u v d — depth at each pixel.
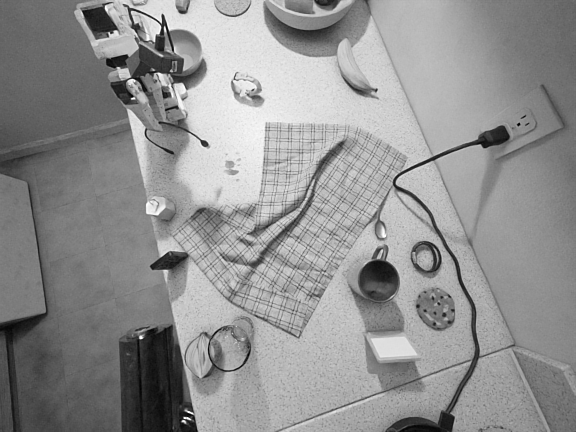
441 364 0.553
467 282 0.585
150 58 0.357
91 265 1.465
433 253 0.589
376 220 0.607
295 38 0.691
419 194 0.620
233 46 0.684
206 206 0.606
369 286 0.574
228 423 0.527
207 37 0.687
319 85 0.667
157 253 1.483
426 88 0.597
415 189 0.622
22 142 1.482
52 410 1.337
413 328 0.565
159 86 0.439
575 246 0.401
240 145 0.634
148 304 1.432
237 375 0.542
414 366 0.552
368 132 0.645
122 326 1.410
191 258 0.584
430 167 0.633
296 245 0.592
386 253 0.509
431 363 0.553
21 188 1.450
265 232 0.589
